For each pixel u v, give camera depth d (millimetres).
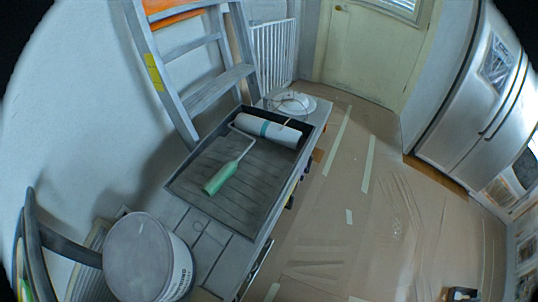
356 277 791
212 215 398
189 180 454
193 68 621
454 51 476
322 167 1166
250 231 381
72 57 148
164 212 454
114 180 484
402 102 1450
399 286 733
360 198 1045
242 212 408
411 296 685
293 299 745
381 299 708
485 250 709
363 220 965
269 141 593
